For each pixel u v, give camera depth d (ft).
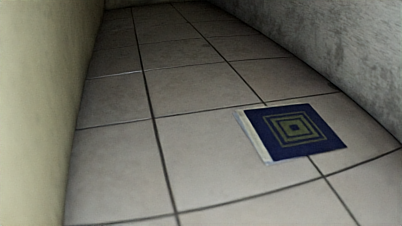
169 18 5.191
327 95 2.566
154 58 3.399
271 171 1.742
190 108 2.401
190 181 1.697
